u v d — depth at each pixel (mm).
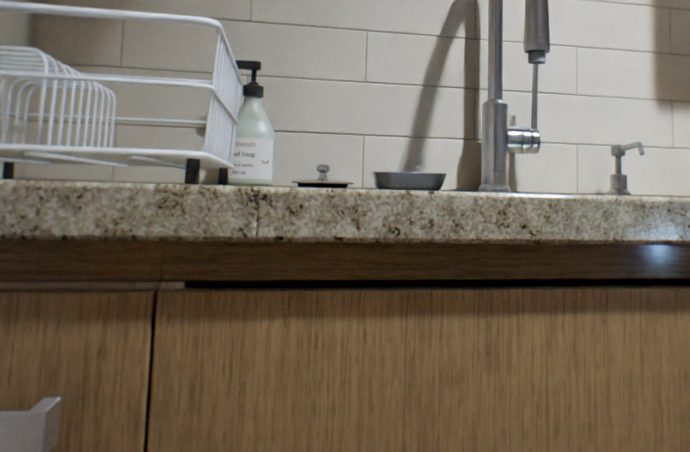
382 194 578
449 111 1272
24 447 480
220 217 546
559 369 610
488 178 1195
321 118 1216
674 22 1402
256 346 555
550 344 611
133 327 536
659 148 1362
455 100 1277
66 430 517
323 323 569
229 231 547
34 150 603
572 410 609
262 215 554
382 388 574
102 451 521
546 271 644
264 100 1198
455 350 591
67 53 1134
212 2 1197
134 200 533
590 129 1332
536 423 600
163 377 537
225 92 788
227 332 551
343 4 1250
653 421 625
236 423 545
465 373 591
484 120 1215
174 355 540
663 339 636
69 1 1144
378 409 571
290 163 1195
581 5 1359
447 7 1294
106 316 533
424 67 1270
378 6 1264
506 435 593
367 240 571
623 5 1380
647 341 632
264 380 553
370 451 566
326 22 1239
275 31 1216
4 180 516
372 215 574
